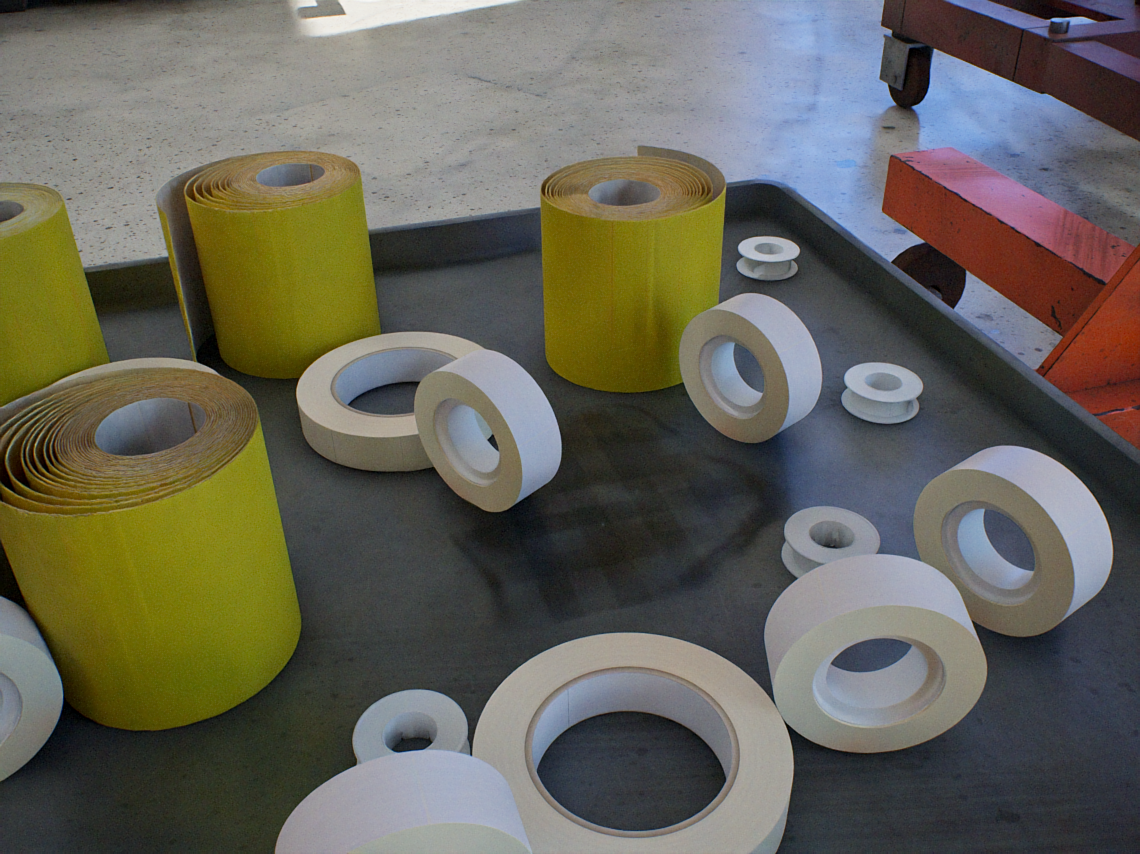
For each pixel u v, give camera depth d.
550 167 1.524
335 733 0.451
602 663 0.447
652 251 0.622
